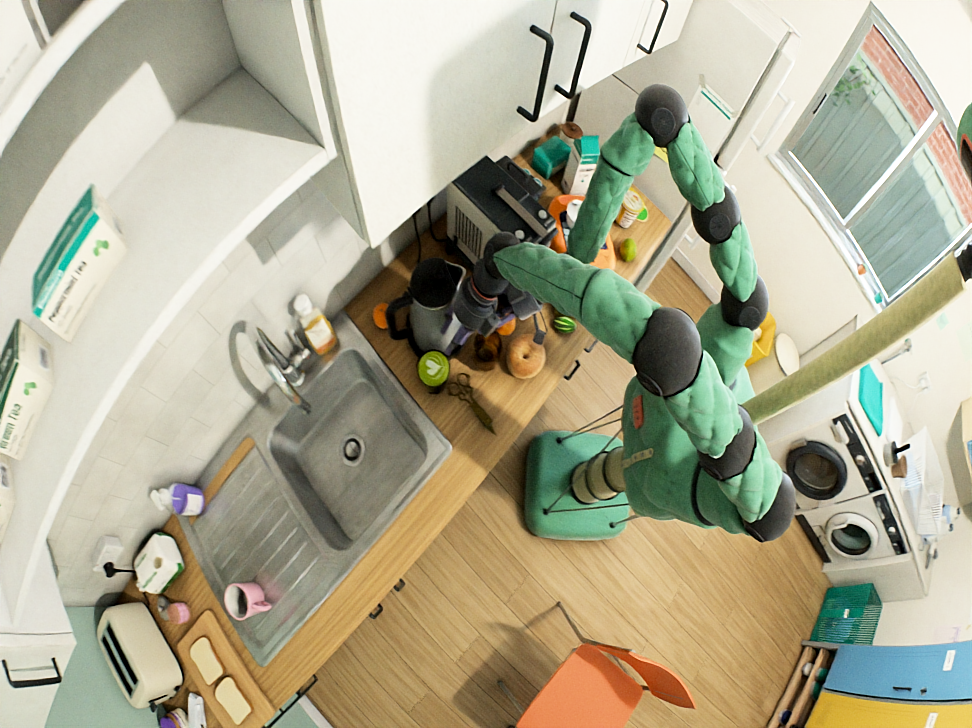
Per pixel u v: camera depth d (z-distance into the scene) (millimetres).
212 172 310
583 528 1616
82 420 209
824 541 1687
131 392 506
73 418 207
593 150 1082
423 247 1140
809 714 1229
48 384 199
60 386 212
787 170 1376
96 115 214
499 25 359
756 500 474
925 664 479
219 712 622
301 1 195
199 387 697
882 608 1237
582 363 2066
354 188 385
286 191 318
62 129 171
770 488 470
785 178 1401
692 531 1821
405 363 1020
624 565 1744
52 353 220
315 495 1018
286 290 800
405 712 1418
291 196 647
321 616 790
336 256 886
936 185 1061
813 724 1020
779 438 1668
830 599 1625
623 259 1205
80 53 140
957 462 839
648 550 1775
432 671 1505
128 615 567
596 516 1638
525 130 1228
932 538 868
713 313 729
